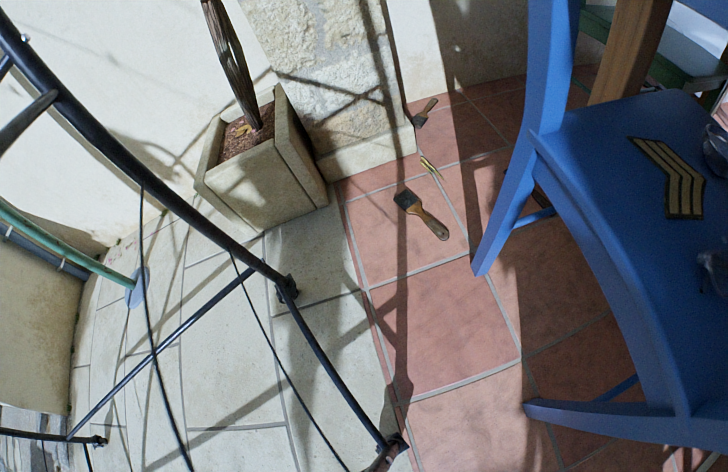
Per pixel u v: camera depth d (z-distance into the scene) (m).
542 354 0.530
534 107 0.253
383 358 0.618
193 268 0.905
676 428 0.111
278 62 0.548
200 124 0.870
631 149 0.233
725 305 0.123
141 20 0.476
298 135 0.748
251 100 0.668
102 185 0.866
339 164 0.864
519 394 0.502
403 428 0.525
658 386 0.151
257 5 0.418
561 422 0.325
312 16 0.477
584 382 0.467
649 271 0.171
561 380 0.487
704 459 0.219
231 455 0.548
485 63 0.971
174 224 1.070
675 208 0.183
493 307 0.616
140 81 0.631
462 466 0.452
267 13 0.441
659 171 0.210
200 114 0.837
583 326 0.531
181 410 0.637
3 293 0.538
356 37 0.548
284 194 0.783
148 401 0.667
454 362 0.576
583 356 0.497
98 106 0.610
